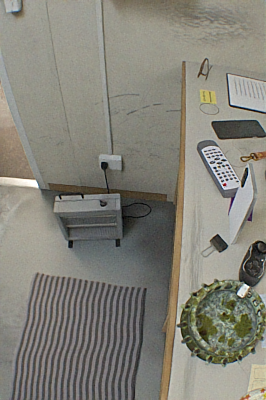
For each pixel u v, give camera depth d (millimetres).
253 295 439
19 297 1389
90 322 1324
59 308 1360
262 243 524
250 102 840
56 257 1533
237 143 728
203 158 674
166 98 1164
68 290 1419
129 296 1406
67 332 1288
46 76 1121
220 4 786
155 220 1675
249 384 395
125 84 1129
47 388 1113
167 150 1413
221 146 719
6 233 1614
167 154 1436
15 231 1623
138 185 1665
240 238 565
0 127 2198
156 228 1644
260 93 878
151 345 1265
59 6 848
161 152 1430
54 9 859
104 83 1121
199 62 1000
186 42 937
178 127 1285
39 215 1691
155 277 1473
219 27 863
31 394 1087
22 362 1180
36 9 856
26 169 1910
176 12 841
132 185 1672
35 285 1423
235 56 949
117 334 1291
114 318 1338
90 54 1022
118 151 1460
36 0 823
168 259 1533
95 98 1203
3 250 1547
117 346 1256
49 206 1729
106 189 1726
